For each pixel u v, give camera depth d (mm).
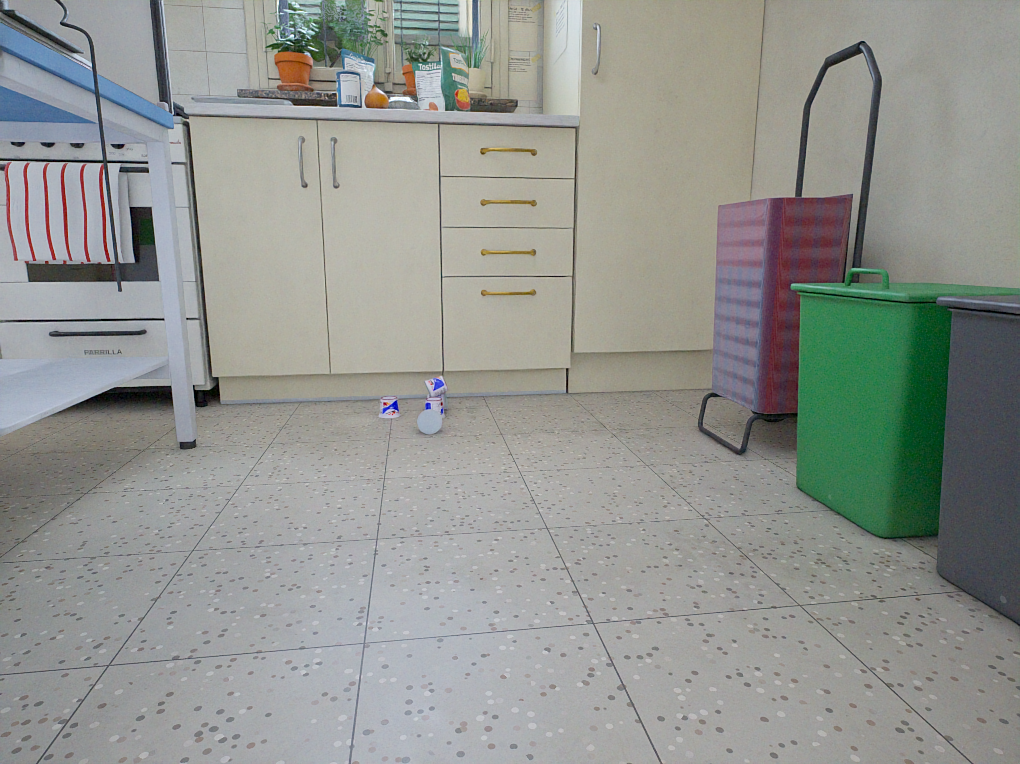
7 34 896
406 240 1982
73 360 1512
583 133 2001
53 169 1726
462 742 644
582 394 2205
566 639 815
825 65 1571
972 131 1284
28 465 1467
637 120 2018
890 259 1513
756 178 2089
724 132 2067
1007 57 1204
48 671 751
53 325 1858
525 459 1517
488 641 811
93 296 1859
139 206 1833
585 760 622
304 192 1911
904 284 1250
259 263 1931
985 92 1252
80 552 1046
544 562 1016
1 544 1074
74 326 1867
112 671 751
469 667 760
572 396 2175
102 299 1864
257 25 2318
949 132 1338
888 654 786
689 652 789
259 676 743
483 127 1952
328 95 2273
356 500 1266
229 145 1856
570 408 2009
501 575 975
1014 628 841
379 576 971
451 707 693
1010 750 635
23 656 779
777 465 1479
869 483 1111
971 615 871
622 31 1959
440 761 620
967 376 896
